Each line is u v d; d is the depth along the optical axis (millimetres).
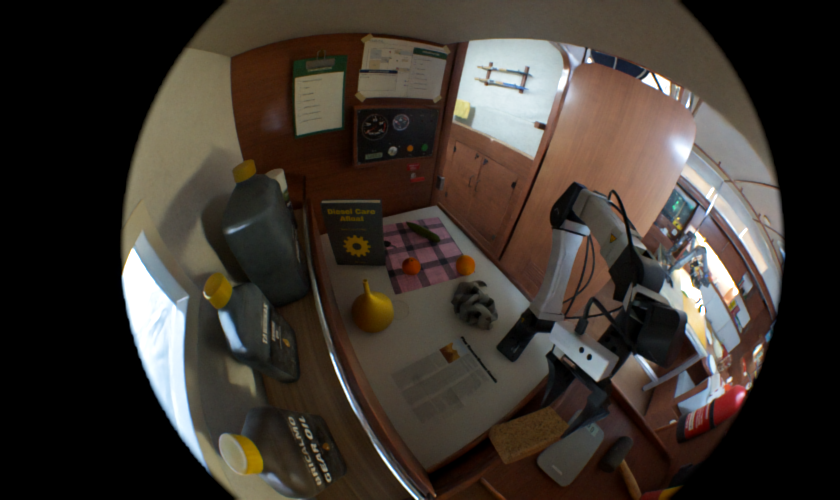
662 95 424
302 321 323
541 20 177
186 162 97
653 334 140
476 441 303
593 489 126
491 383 433
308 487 53
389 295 576
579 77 776
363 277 601
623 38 106
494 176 1730
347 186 673
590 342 165
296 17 124
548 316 430
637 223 817
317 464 97
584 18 114
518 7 156
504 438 183
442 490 171
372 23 269
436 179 893
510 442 175
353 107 472
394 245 720
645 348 144
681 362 829
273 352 185
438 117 660
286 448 76
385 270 639
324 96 407
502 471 211
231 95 202
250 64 185
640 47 97
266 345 174
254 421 73
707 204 1047
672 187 581
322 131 475
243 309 152
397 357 447
